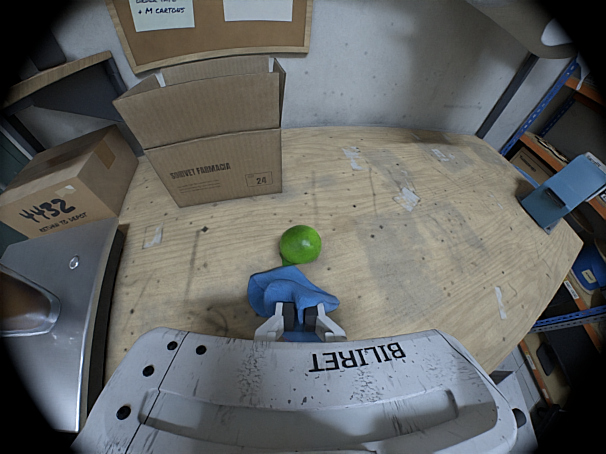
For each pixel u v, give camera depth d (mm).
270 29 287
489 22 298
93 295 163
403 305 244
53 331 124
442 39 349
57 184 184
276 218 318
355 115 533
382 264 281
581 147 593
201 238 284
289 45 324
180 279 242
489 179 477
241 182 306
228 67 262
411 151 496
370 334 220
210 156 249
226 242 284
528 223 376
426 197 382
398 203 362
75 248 192
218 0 217
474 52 381
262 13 256
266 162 285
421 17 301
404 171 430
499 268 285
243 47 304
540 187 352
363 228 319
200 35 258
